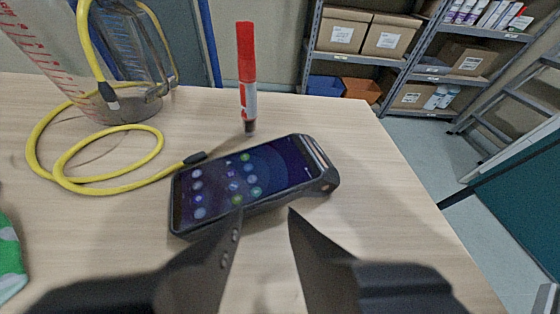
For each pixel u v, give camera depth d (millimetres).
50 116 238
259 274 145
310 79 1734
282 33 1537
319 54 1303
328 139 274
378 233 180
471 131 1688
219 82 567
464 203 1148
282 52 1649
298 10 1423
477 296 150
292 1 1381
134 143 228
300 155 182
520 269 897
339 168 235
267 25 1490
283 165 176
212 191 164
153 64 874
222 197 159
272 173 171
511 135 1413
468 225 1040
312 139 201
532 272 893
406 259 165
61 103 267
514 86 1405
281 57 1681
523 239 314
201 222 146
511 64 1427
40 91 282
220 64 1706
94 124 244
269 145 195
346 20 1189
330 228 178
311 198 199
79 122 243
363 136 289
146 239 154
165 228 162
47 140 216
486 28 1263
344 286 52
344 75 1833
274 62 1712
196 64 1376
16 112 244
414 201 211
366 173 234
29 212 159
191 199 160
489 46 1577
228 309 129
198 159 211
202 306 64
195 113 284
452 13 1182
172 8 1019
